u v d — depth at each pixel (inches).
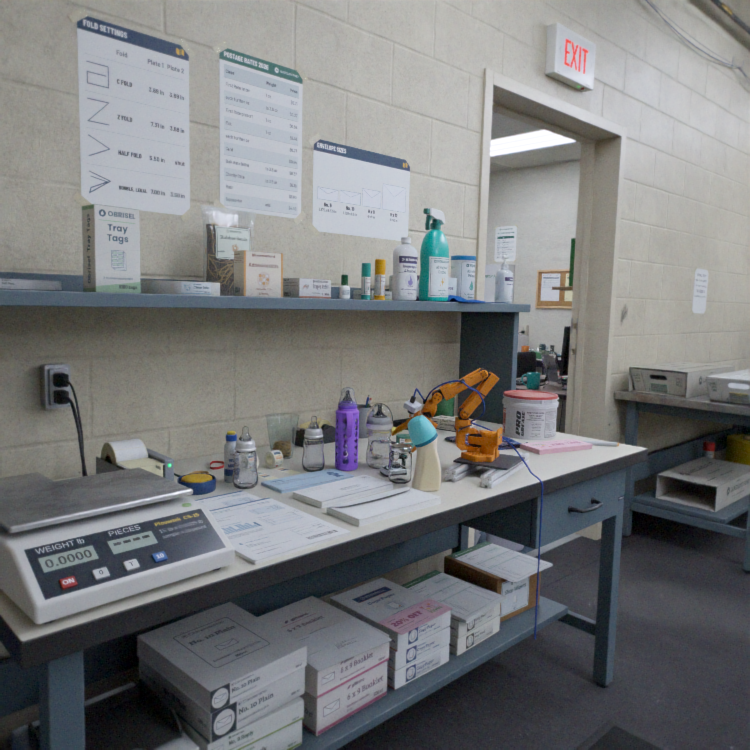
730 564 128.02
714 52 158.13
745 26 158.38
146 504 44.65
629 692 84.62
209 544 42.15
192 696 54.57
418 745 73.45
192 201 69.51
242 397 75.99
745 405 122.55
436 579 85.01
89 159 61.97
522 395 88.18
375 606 73.87
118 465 56.00
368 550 49.97
